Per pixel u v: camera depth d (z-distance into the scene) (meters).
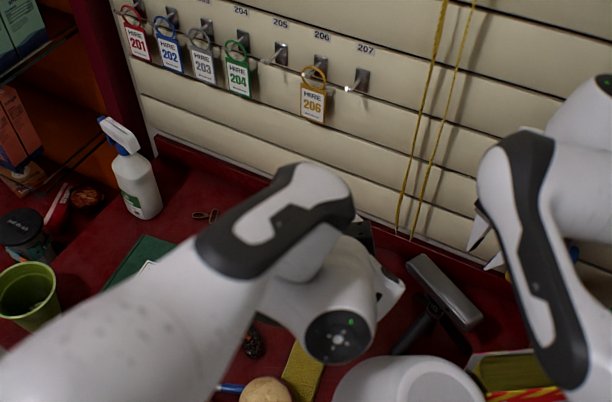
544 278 0.474
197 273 0.408
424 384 0.637
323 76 0.889
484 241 1.020
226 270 0.412
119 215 1.253
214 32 0.982
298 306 0.569
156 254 1.159
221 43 0.993
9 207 1.573
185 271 0.407
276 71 0.974
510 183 0.533
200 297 0.395
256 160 1.187
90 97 1.334
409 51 0.816
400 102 0.889
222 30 0.970
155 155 1.422
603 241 0.561
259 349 1.023
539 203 0.515
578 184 0.528
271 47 0.941
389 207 1.082
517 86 0.782
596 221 0.538
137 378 0.320
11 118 1.159
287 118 1.046
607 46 0.678
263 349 1.027
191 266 0.411
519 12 0.701
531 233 0.498
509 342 1.058
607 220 0.537
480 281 1.115
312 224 0.510
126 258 1.153
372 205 1.103
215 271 0.411
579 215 0.535
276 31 0.912
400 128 0.927
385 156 0.990
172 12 0.995
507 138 0.565
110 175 1.573
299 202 0.523
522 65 0.748
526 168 0.526
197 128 1.210
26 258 1.342
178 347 0.356
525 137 0.547
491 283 1.103
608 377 0.421
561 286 0.463
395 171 1.004
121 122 1.270
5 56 1.006
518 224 0.516
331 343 0.566
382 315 0.724
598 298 0.981
